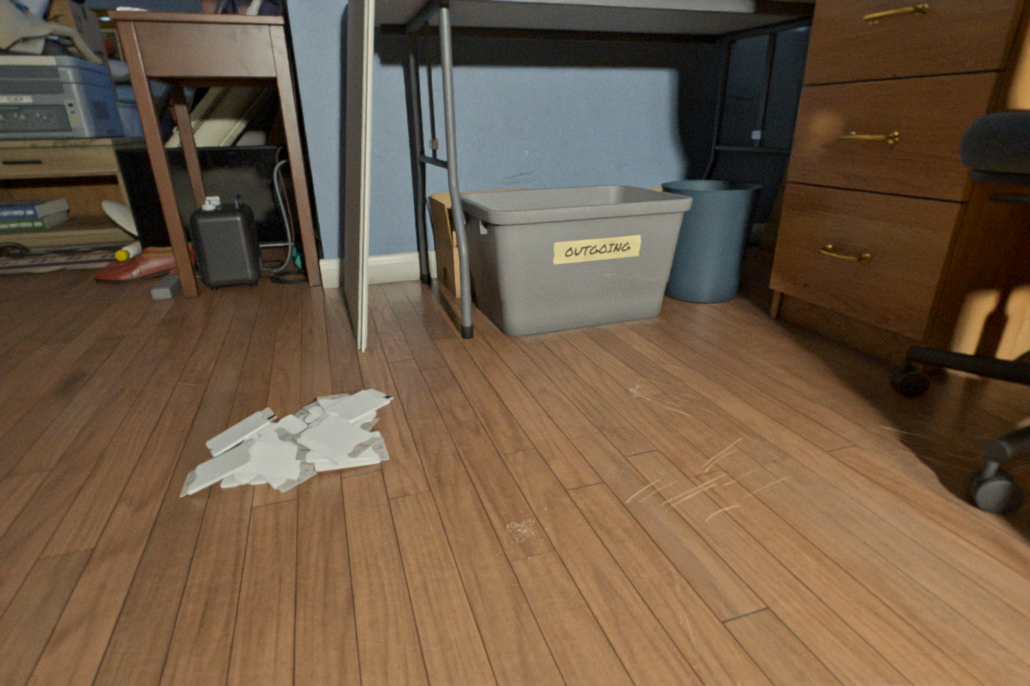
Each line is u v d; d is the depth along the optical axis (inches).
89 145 89.82
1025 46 33.76
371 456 32.25
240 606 23.00
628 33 65.32
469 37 60.21
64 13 108.67
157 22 55.07
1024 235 39.84
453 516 28.05
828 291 47.42
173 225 61.41
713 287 58.56
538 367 44.85
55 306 62.34
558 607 22.71
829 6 43.73
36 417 38.37
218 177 79.90
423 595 23.40
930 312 39.71
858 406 38.02
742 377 42.54
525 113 68.19
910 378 38.47
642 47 69.85
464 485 30.43
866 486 29.82
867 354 46.18
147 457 33.50
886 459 32.13
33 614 22.78
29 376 44.76
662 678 19.77
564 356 46.86
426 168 66.82
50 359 48.00
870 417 36.62
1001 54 33.54
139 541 26.71
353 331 53.30
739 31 65.36
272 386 42.35
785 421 36.30
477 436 35.15
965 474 30.68
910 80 38.70
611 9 51.71
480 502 29.05
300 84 59.68
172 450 34.18
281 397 40.61
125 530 27.45
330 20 58.49
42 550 26.24
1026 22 33.14
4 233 93.40
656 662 20.35
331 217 65.40
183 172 78.66
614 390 40.83
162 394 41.37
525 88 67.15
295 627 22.00
